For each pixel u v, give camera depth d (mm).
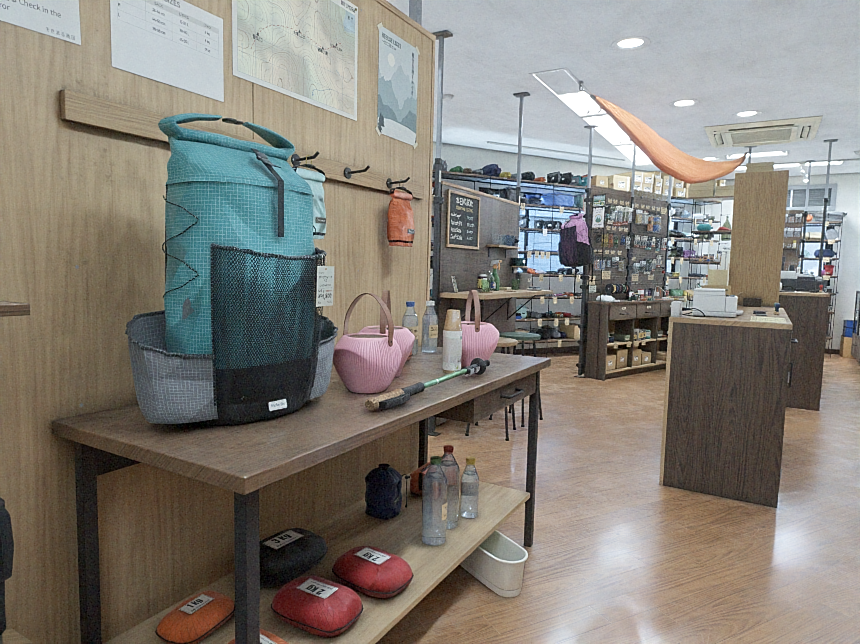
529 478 2201
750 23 3233
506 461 3204
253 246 1149
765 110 4929
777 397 2618
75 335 1222
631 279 6237
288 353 1187
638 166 7666
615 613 1802
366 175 2029
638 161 7511
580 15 3183
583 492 2781
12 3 1081
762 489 2673
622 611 1813
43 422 1178
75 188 1202
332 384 1614
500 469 3074
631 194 6130
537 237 12107
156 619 1370
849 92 4397
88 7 1201
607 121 5452
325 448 1064
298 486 1858
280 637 1314
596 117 5588
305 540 1607
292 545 1574
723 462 2749
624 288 5953
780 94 4485
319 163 1815
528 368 1979
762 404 2650
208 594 1378
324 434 1135
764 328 2627
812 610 1843
